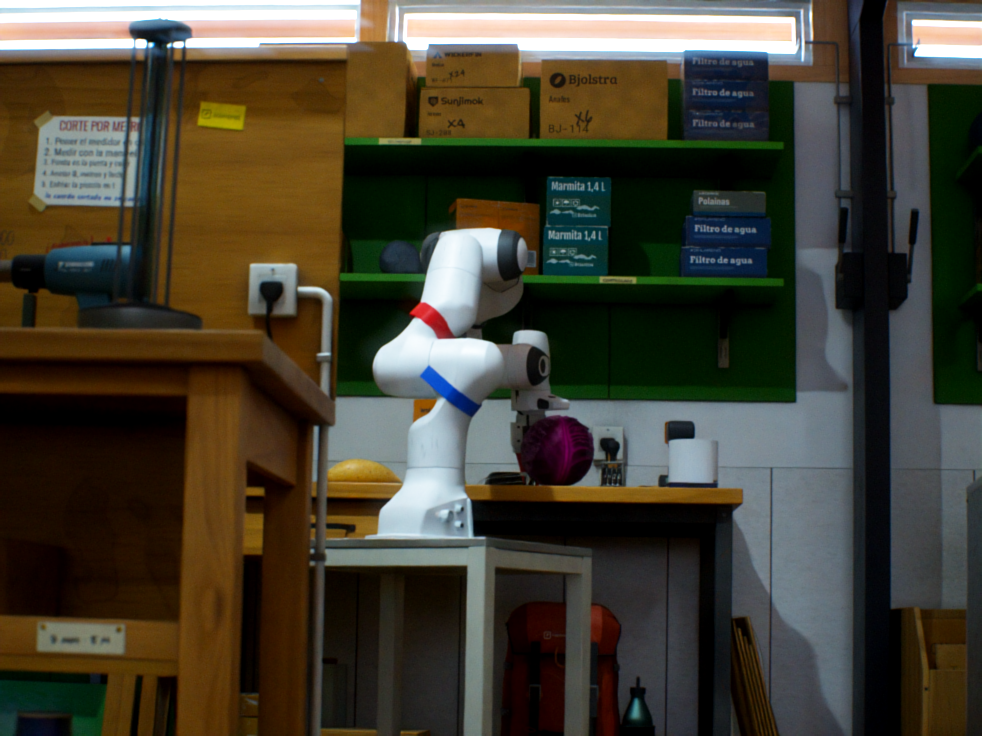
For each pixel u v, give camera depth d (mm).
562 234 4406
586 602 3584
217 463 2289
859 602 4418
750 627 3953
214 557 2273
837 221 4659
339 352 4654
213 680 2252
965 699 4042
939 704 4043
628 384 4614
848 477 4569
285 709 2823
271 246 2998
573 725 3545
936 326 4603
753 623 4529
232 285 2991
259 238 3000
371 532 4025
